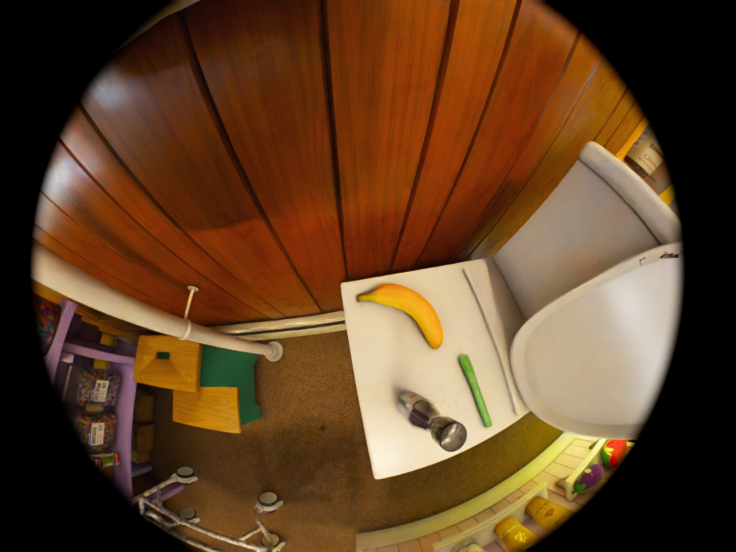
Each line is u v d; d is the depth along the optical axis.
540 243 0.227
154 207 0.181
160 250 0.259
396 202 0.305
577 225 0.151
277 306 0.640
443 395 0.219
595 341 0.108
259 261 0.378
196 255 0.306
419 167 0.249
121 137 0.081
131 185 0.134
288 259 0.403
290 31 0.077
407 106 0.161
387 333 0.276
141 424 0.439
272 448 0.594
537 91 0.117
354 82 0.133
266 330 0.818
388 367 0.248
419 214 0.340
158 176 0.148
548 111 0.137
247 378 0.691
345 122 0.173
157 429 0.505
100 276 0.237
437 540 0.235
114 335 0.765
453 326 0.278
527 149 0.207
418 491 0.473
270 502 0.384
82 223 0.116
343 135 0.188
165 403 0.614
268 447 0.595
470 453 0.552
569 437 0.403
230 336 0.518
